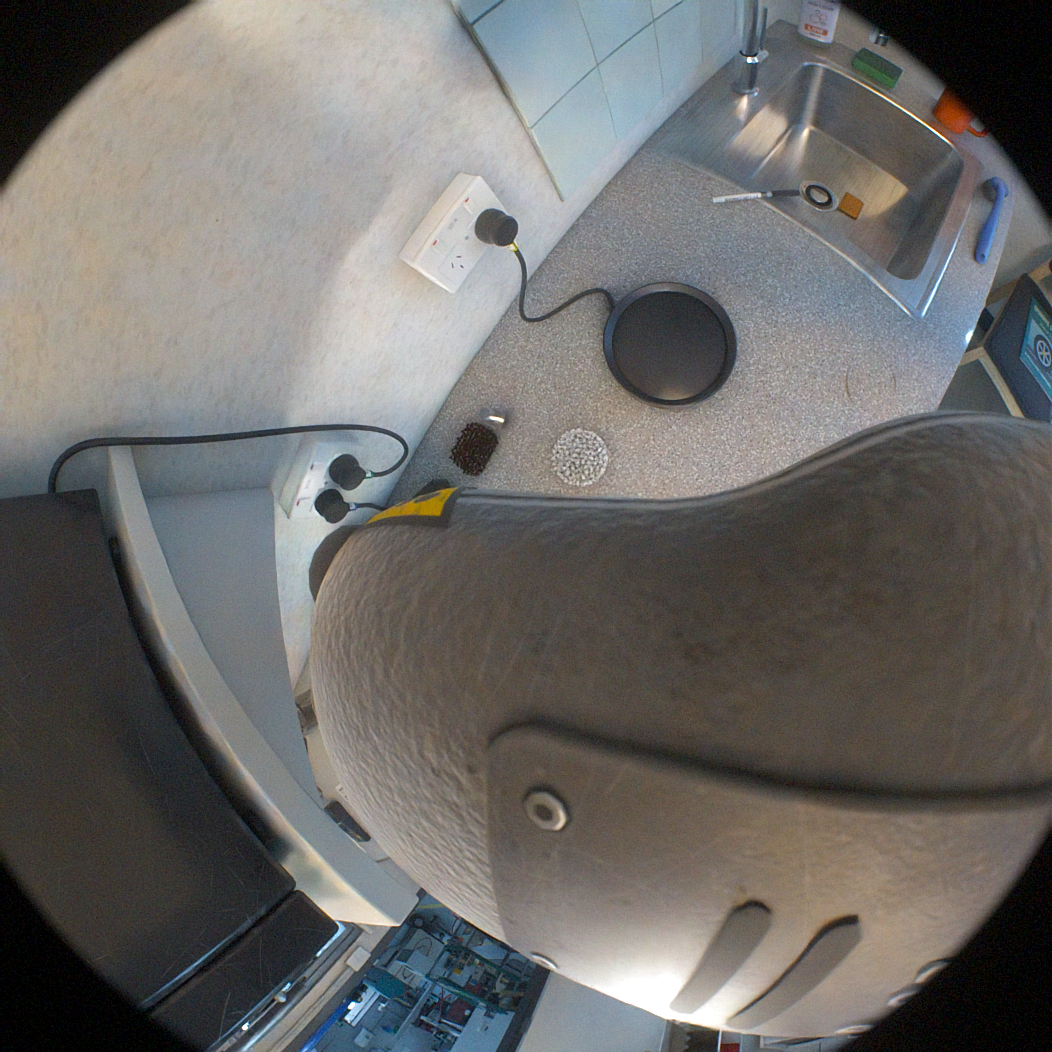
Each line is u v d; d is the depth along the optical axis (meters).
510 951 1.944
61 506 0.135
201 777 0.114
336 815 0.866
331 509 0.422
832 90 0.209
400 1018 4.285
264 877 0.096
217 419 0.270
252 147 0.124
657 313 0.411
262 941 0.069
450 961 1.635
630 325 0.428
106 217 0.082
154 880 0.060
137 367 0.171
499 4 0.105
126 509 0.163
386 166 0.210
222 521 0.298
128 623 0.138
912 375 0.289
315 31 0.074
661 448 0.453
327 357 0.333
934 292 0.238
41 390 0.107
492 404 0.537
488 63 0.164
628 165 0.388
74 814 0.052
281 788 0.125
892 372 0.303
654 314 0.413
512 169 0.296
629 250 0.421
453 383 0.551
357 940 0.916
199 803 0.104
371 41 0.102
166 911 0.052
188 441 0.233
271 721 0.198
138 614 0.174
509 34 0.137
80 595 0.120
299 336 0.287
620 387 0.462
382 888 0.111
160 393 0.203
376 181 0.217
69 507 0.141
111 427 0.177
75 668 0.096
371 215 0.243
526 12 0.119
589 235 0.437
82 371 0.131
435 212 0.277
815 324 0.341
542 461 0.519
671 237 0.394
